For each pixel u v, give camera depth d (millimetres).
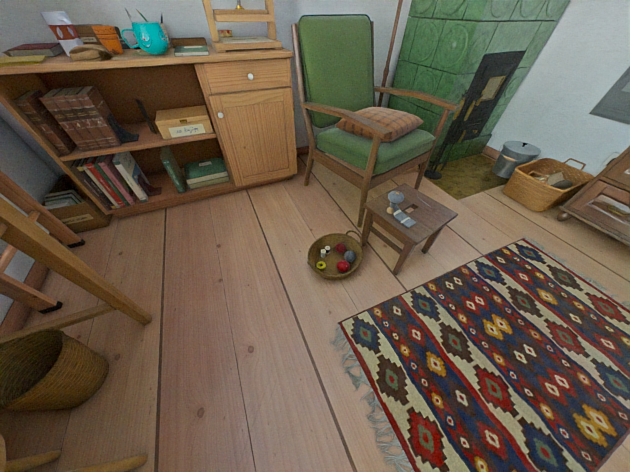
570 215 1390
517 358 875
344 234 1214
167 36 1158
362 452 690
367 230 1172
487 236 1341
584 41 1380
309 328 951
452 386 808
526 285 1103
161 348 892
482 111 1701
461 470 662
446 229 1379
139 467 663
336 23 1179
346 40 1238
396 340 917
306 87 1251
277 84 1233
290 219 1427
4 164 1096
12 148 1165
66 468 660
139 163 1543
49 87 1146
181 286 1084
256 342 910
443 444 701
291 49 1470
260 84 1200
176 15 1167
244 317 981
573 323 974
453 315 993
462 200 1585
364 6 1473
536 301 1043
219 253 1228
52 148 1050
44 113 1005
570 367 855
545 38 1467
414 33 1565
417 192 1140
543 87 1604
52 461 663
